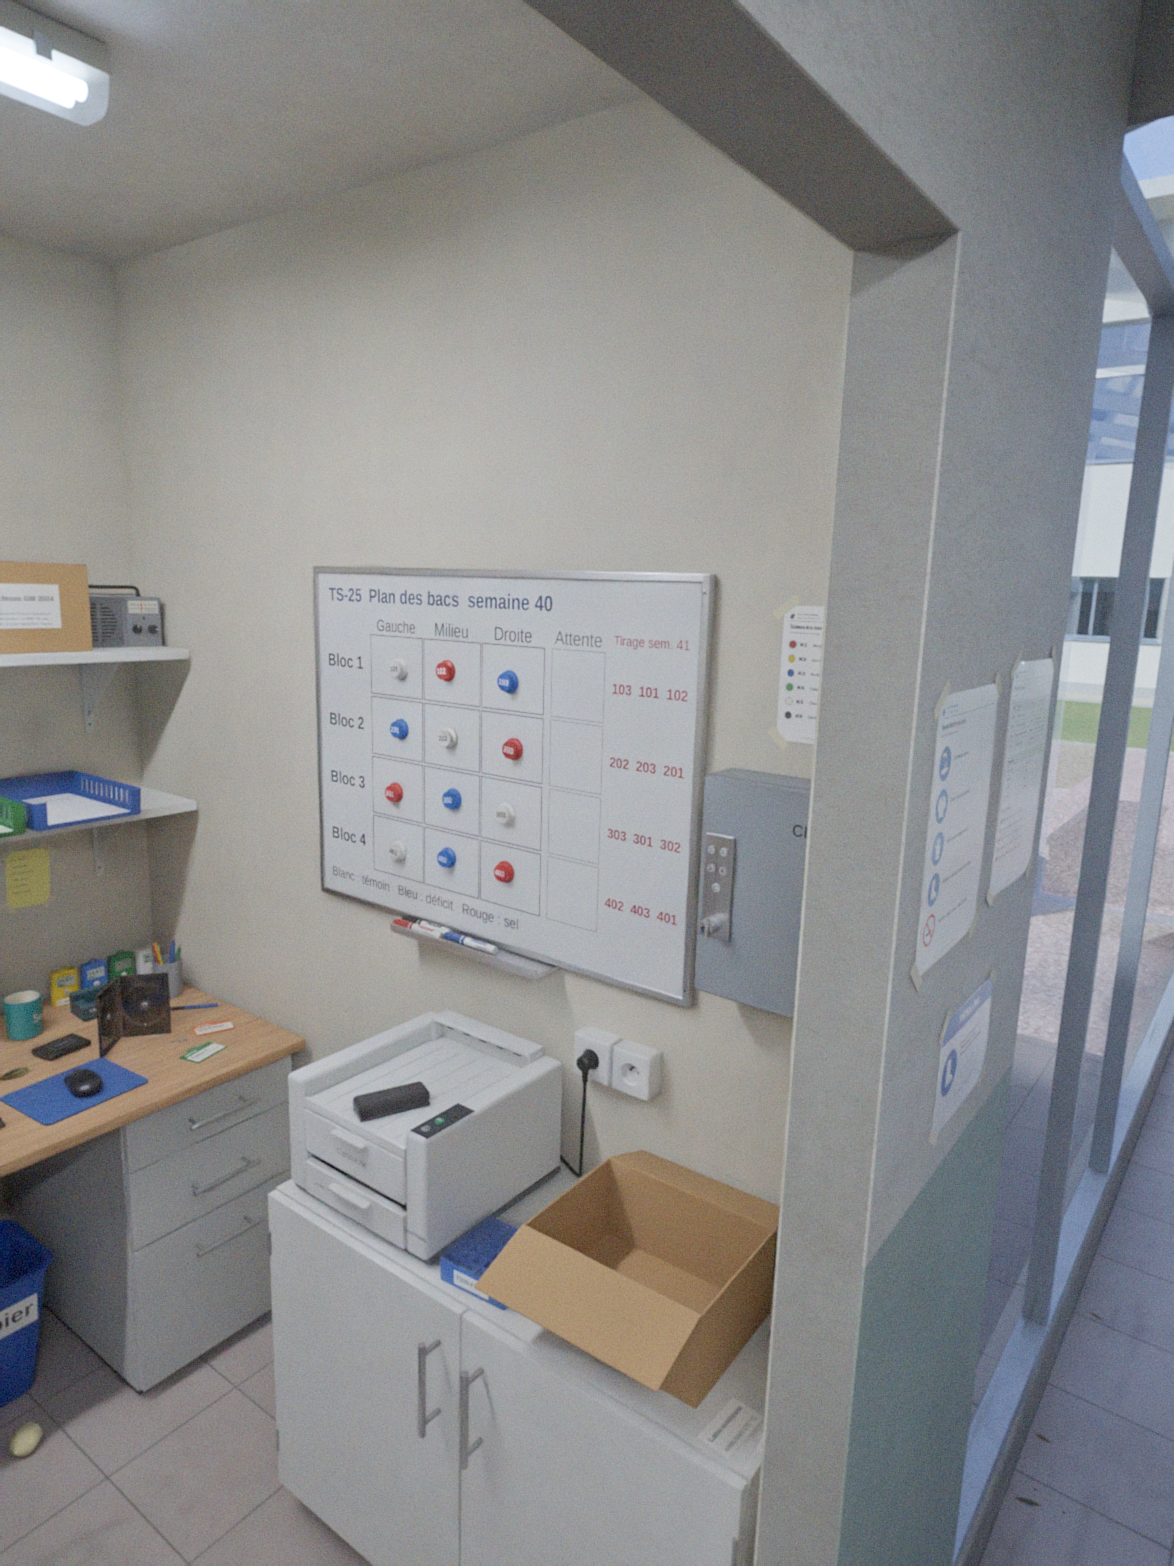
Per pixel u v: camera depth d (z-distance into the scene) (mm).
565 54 1424
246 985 2561
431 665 1973
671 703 1648
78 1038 2329
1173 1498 2066
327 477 2103
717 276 1510
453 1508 1619
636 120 1555
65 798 2489
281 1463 1932
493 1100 1717
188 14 1353
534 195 1689
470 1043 1988
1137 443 1971
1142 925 2814
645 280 1584
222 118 1657
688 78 603
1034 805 1363
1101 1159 2969
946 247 846
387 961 2207
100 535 2541
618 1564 1405
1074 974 2181
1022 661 1208
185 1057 2278
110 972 2637
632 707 1696
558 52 1420
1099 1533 1983
